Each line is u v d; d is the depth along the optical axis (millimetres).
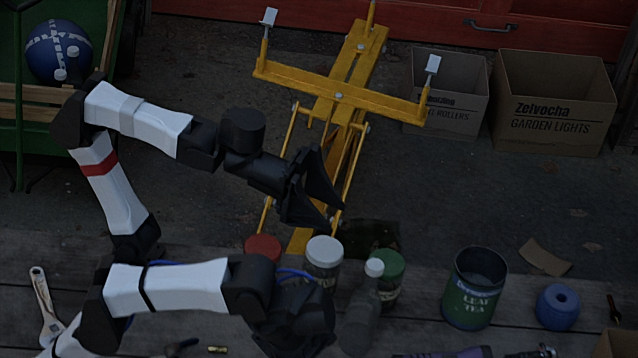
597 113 3923
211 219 3577
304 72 3325
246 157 1954
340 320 2299
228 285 1651
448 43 4403
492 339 2321
